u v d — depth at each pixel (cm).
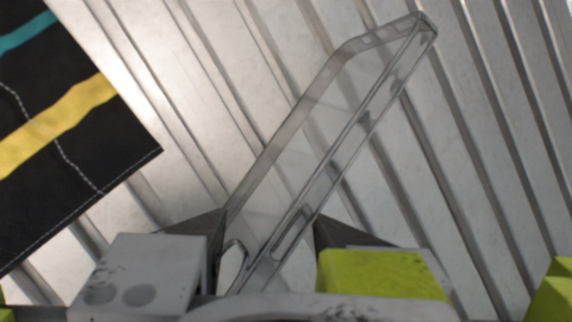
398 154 24.7
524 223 29.1
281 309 6.0
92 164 18.3
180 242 9.3
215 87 20.5
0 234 17.3
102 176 18.5
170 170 20.1
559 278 8.4
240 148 21.2
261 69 21.2
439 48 25.0
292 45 21.6
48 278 18.6
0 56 16.7
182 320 6.5
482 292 28.3
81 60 17.7
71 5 17.9
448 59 25.3
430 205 26.0
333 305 6.2
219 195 22.3
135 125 18.7
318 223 14.6
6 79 16.8
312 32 22.1
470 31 26.0
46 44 17.2
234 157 21.1
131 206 19.6
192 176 20.5
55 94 17.5
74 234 18.9
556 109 29.1
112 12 18.8
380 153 25.1
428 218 26.0
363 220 25.1
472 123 26.5
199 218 14.1
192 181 20.5
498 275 28.7
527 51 27.5
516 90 27.5
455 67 25.5
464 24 26.1
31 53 17.0
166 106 20.8
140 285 7.8
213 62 21.4
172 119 21.0
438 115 25.5
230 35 20.4
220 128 20.7
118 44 19.7
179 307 7.3
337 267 7.3
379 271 7.3
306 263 23.2
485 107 26.7
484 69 26.8
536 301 8.5
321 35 23.0
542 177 29.3
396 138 24.5
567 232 30.8
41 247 18.4
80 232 19.5
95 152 18.3
